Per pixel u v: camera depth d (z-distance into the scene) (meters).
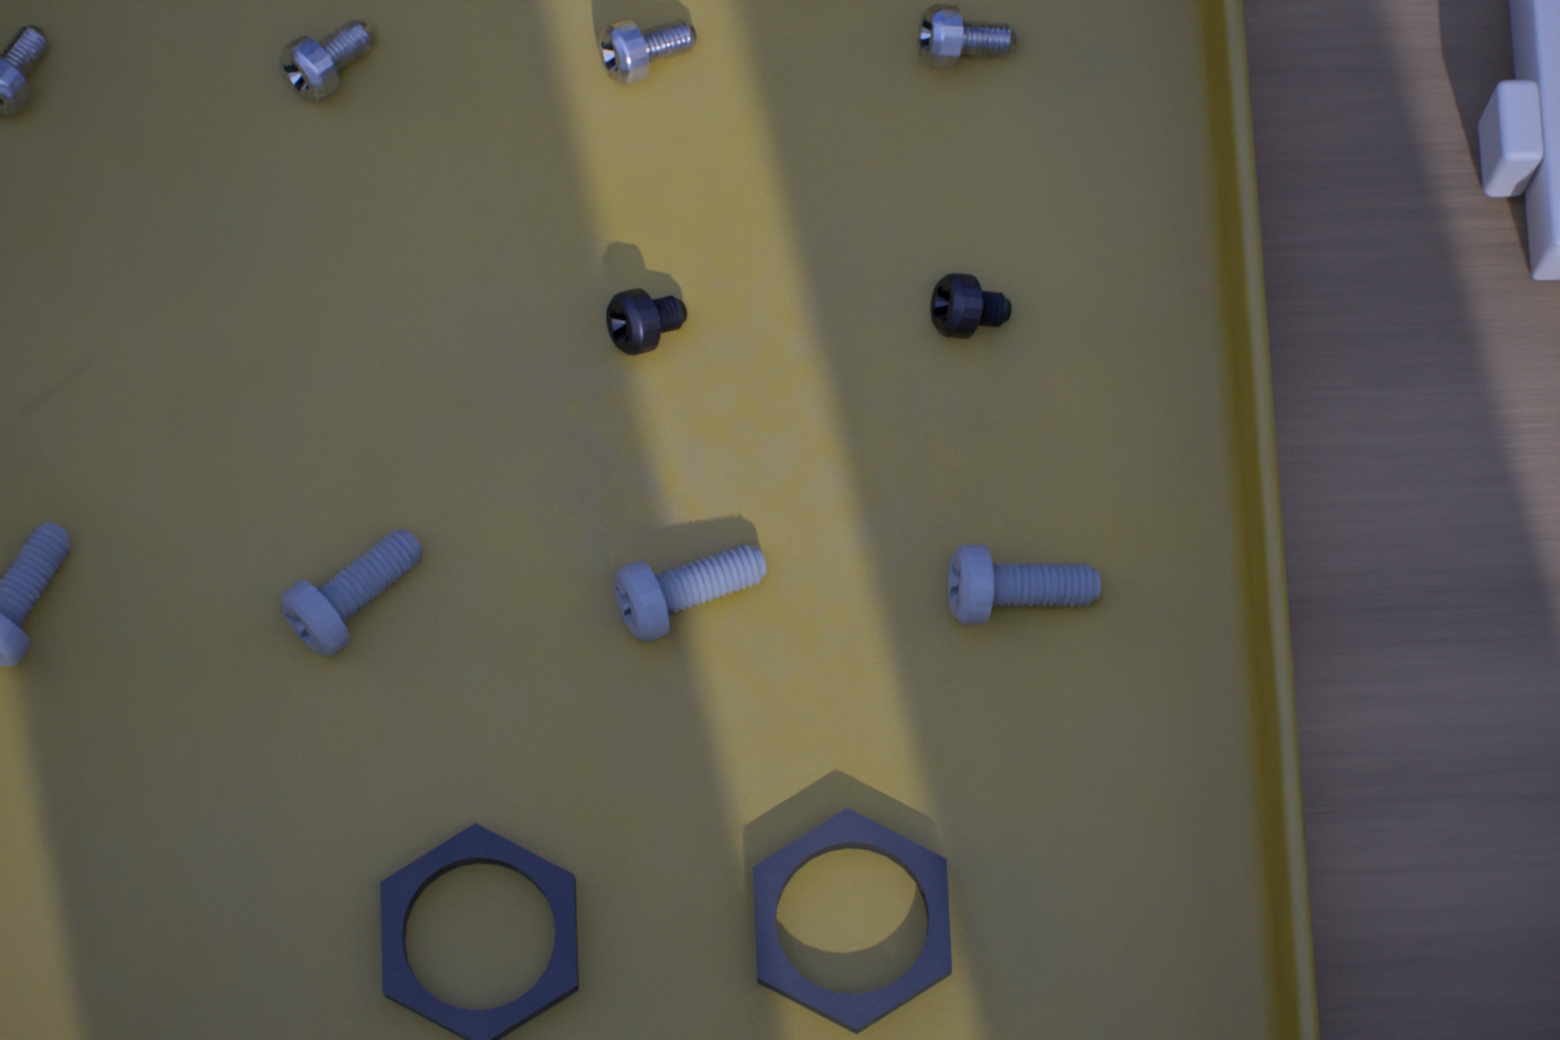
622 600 0.538
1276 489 0.530
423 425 0.549
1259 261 0.538
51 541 0.539
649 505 0.546
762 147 0.558
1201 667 0.540
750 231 0.555
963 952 0.531
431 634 0.542
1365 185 0.561
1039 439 0.548
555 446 0.548
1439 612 0.546
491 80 0.561
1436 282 0.558
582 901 0.533
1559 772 0.541
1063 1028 0.528
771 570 0.544
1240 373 0.544
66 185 0.557
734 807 0.536
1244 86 0.544
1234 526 0.544
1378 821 0.539
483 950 0.531
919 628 0.542
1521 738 0.542
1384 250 0.559
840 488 0.546
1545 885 0.537
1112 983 0.530
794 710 0.539
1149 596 0.543
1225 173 0.551
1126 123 0.559
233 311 0.553
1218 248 0.553
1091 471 0.547
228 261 0.555
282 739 0.538
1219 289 0.552
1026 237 0.555
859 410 0.549
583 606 0.542
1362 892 0.537
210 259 0.555
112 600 0.543
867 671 0.540
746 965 0.530
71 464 0.547
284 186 0.557
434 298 0.553
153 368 0.551
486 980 0.530
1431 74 0.565
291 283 0.554
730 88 0.561
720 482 0.547
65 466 0.547
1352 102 0.564
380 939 0.531
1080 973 0.530
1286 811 0.519
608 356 0.551
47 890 0.533
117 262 0.555
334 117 0.560
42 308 0.553
